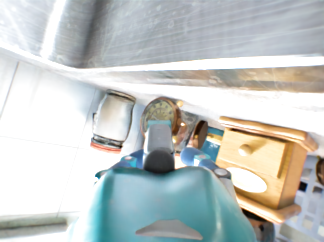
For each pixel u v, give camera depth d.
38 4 0.267
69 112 0.433
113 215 0.068
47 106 0.404
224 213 0.073
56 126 0.421
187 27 0.136
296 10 0.087
